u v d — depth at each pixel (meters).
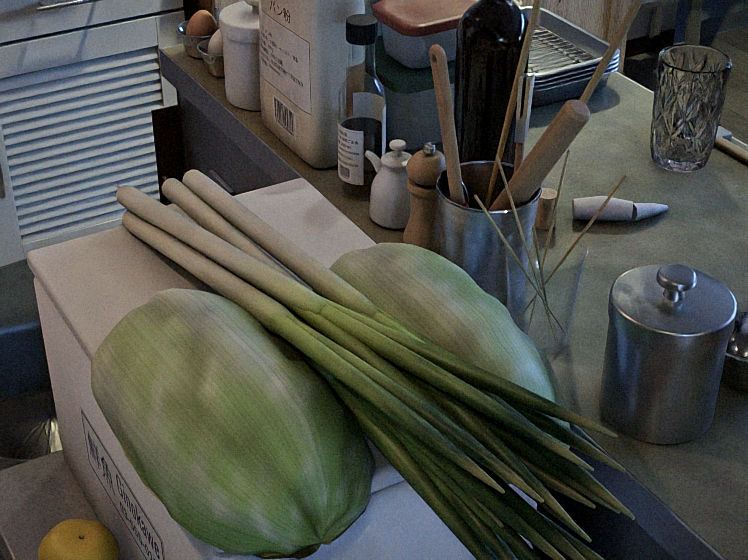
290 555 0.881
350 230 1.240
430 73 1.462
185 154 1.838
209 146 1.740
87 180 2.986
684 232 1.346
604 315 1.218
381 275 1.040
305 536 0.875
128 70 2.897
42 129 2.864
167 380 0.935
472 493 0.826
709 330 0.998
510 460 0.834
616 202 1.350
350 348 0.950
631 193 1.416
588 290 1.254
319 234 1.234
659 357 1.012
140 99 2.949
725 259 1.302
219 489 0.872
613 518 1.105
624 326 1.019
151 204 1.184
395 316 0.997
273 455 0.877
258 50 1.539
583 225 1.358
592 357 1.162
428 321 0.981
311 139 1.438
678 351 1.003
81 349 1.118
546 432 0.880
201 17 1.698
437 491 0.879
